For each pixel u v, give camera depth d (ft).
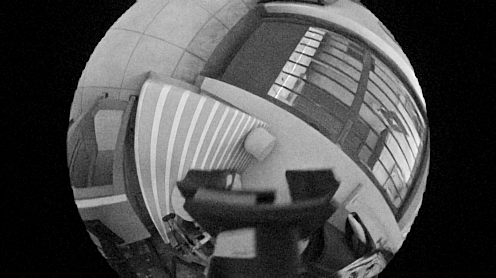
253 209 0.167
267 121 1.507
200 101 0.424
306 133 1.245
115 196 0.211
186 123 0.434
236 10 1.262
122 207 0.238
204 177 0.265
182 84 1.708
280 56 1.880
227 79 2.624
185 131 0.454
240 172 1.551
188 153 0.551
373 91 3.977
